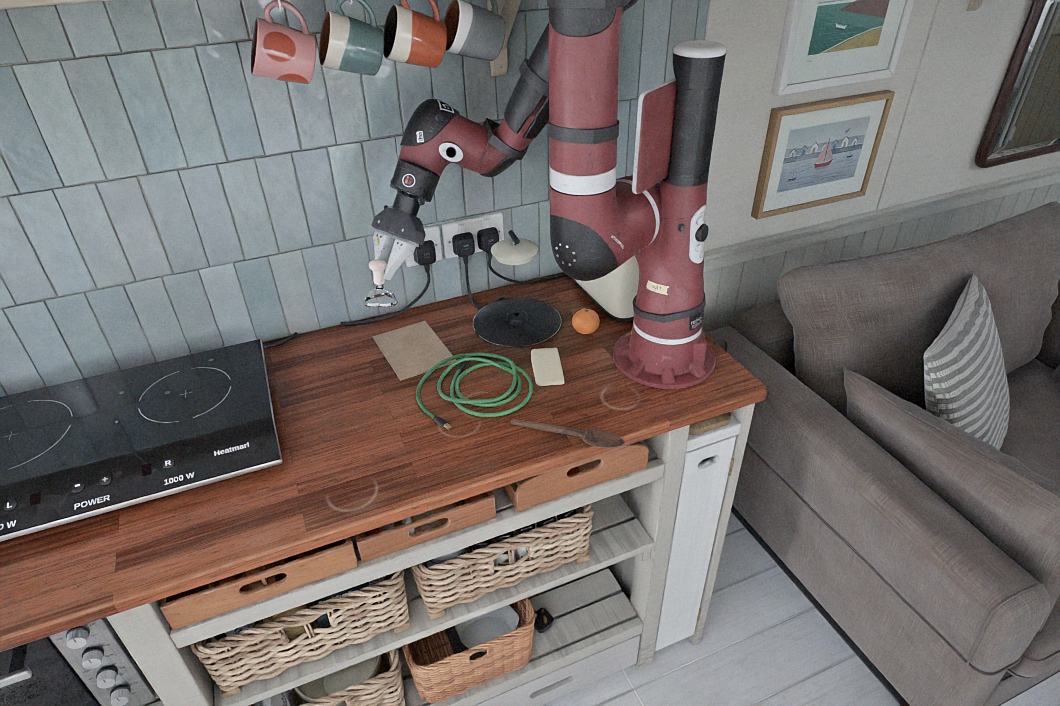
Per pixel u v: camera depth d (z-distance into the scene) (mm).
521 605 1606
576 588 1770
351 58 1100
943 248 1805
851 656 1829
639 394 1332
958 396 1526
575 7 922
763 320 1862
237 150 1275
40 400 1261
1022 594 1218
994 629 1231
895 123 1912
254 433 1184
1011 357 1961
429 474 1173
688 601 1719
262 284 1434
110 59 1124
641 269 1308
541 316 1538
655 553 1526
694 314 1296
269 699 1372
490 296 1645
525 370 1404
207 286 1391
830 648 1847
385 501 1126
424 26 1123
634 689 1772
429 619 1364
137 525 1098
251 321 1472
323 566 1146
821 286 1677
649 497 1471
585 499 1321
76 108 1142
